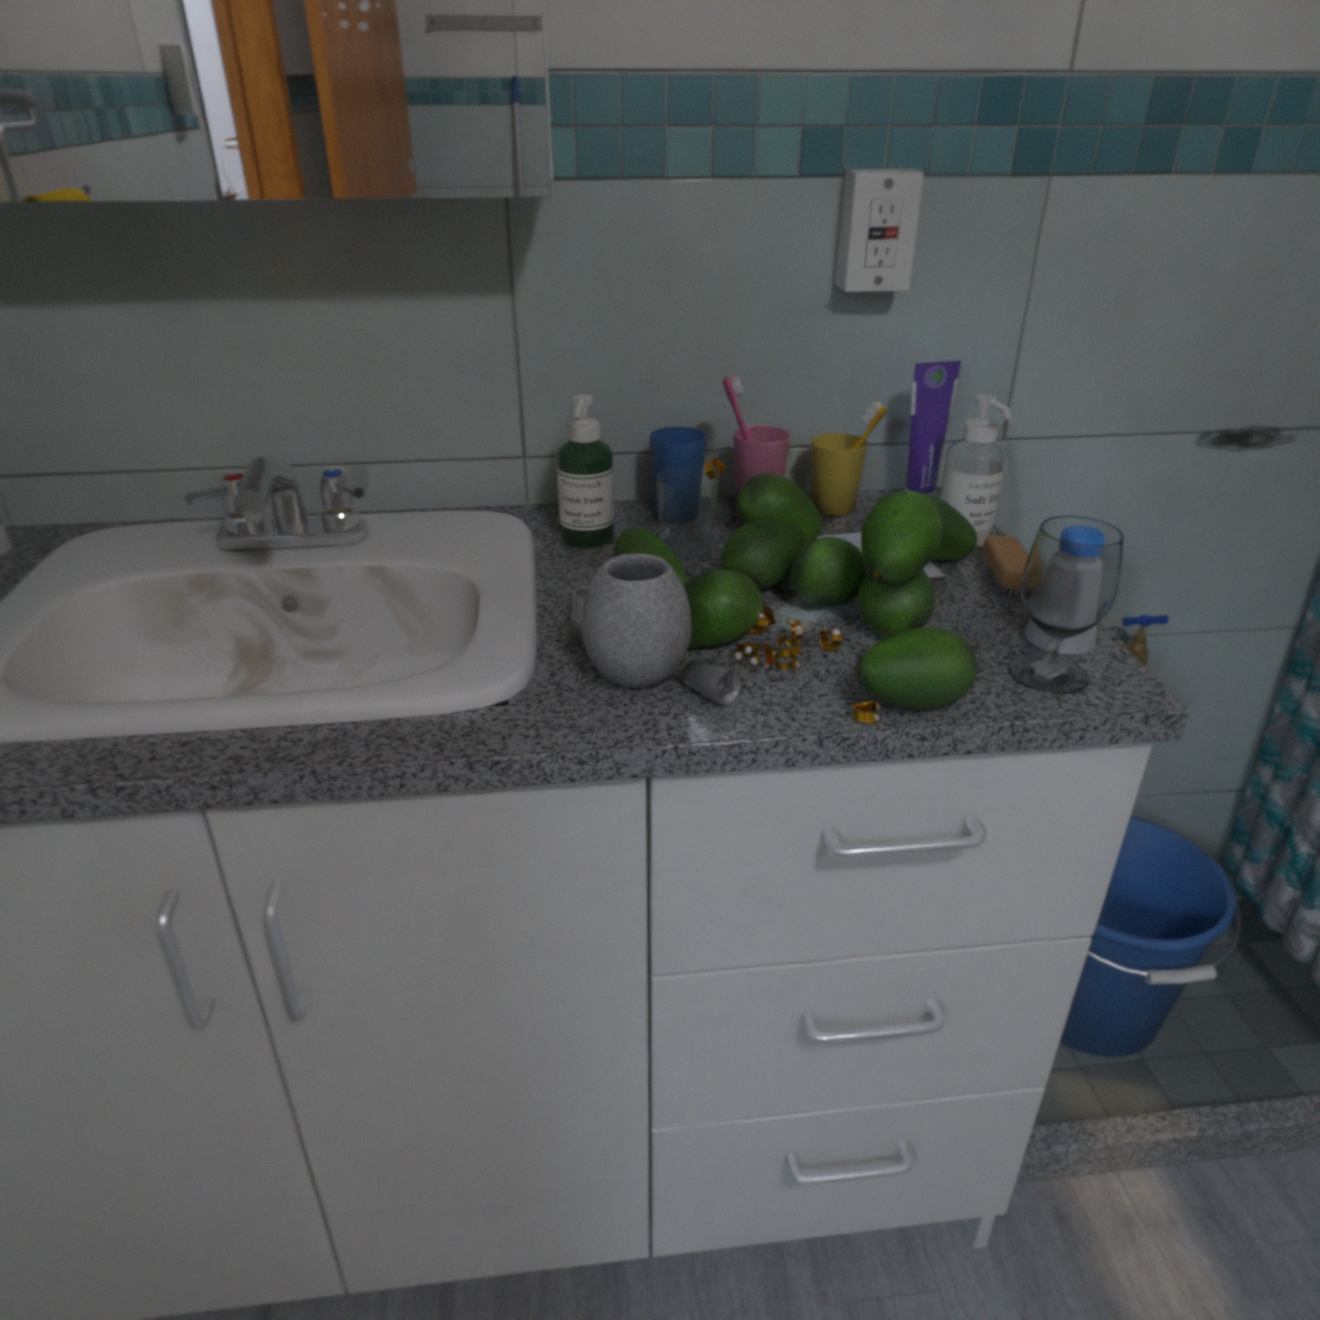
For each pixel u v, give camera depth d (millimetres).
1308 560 1396
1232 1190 1339
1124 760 853
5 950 813
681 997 939
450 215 1043
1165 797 1597
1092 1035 1441
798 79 1018
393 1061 936
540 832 817
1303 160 1118
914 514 862
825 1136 1079
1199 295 1183
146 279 1040
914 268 1128
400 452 1165
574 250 1076
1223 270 1171
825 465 1148
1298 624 1451
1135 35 1034
